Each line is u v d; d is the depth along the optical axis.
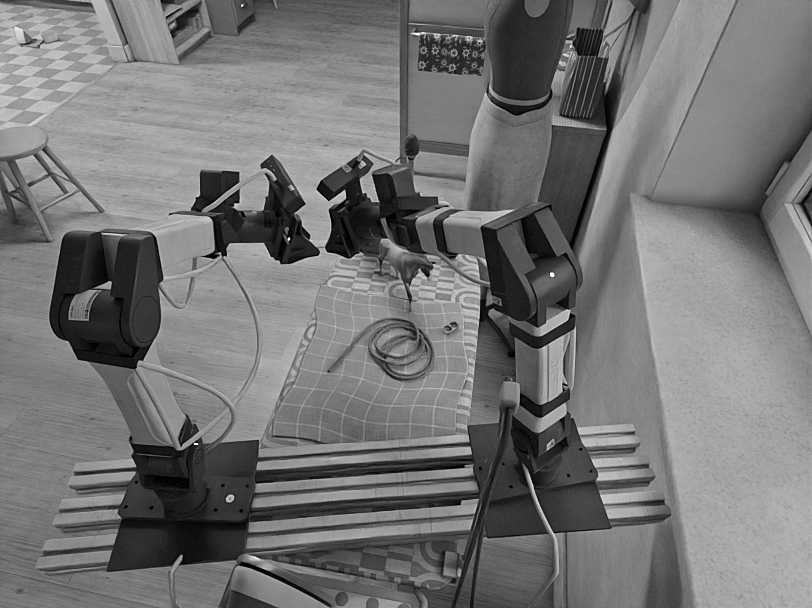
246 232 0.868
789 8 0.964
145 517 0.795
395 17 5.016
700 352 0.970
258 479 0.889
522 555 1.670
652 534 0.958
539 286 0.603
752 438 0.850
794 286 1.074
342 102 3.805
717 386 0.919
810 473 0.811
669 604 0.850
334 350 1.090
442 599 1.582
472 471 0.867
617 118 1.812
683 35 1.242
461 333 1.126
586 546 1.368
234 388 2.093
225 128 3.523
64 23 4.763
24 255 2.622
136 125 3.531
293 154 3.310
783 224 1.110
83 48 4.391
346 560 0.809
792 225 1.078
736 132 1.140
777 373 0.940
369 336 1.117
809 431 0.860
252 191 3.028
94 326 0.556
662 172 1.239
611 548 1.170
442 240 0.740
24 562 1.645
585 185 2.054
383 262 1.282
